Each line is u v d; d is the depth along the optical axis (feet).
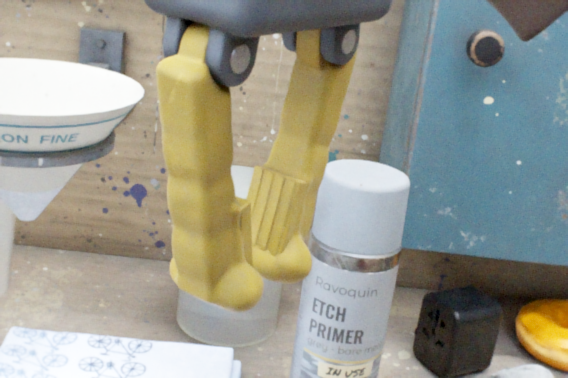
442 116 2.159
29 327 2.292
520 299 2.864
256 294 0.953
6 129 1.589
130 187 2.708
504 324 2.671
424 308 2.344
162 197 2.721
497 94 2.141
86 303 2.462
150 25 2.532
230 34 0.802
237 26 0.776
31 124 1.584
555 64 2.116
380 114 2.636
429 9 2.109
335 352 1.901
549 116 2.162
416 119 2.163
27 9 2.510
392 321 2.599
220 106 0.839
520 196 2.237
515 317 2.728
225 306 0.952
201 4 0.789
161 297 2.558
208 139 0.841
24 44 2.546
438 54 2.104
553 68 2.119
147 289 2.596
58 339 2.156
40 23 2.525
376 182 1.807
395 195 1.798
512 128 2.172
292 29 0.832
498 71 2.121
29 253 2.725
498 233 2.273
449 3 2.061
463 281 2.837
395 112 2.459
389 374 2.301
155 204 2.729
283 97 2.614
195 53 0.821
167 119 0.847
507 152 2.194
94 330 2.324
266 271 1.033
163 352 2.155
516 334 2.616
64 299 2.467
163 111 0.845
